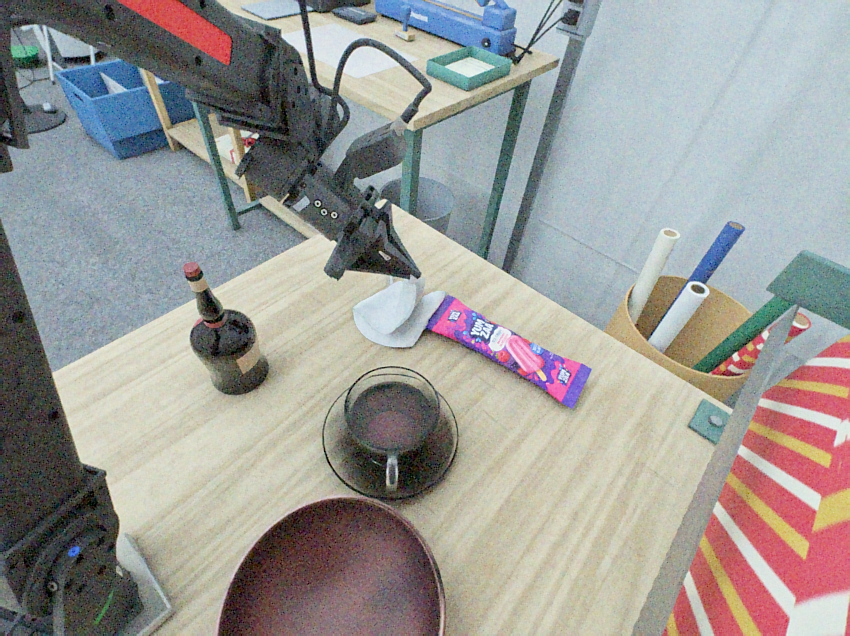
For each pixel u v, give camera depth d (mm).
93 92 2355
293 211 424
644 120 1199
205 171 2282
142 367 495
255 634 330
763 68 990
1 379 199
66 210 1987
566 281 1662
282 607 350
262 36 313
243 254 1893
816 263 356
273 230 2015
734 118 1069
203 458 433
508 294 620
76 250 1826
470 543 401
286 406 477
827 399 290
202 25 260
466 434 472
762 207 1127
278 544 359
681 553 248
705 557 287
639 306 1158
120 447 434
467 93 971
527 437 476
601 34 1163
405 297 489
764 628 200
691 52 1058
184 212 2048
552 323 590
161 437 444
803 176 1043
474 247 1897
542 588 382
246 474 426
